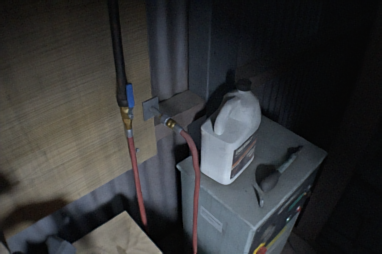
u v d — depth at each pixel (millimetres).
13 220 618
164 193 1287
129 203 1127
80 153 689
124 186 1058
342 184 1377
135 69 695
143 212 908
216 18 835
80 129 657
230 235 943
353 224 1861
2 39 439
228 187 923
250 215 837
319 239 1777
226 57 958
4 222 600
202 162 945
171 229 1504
